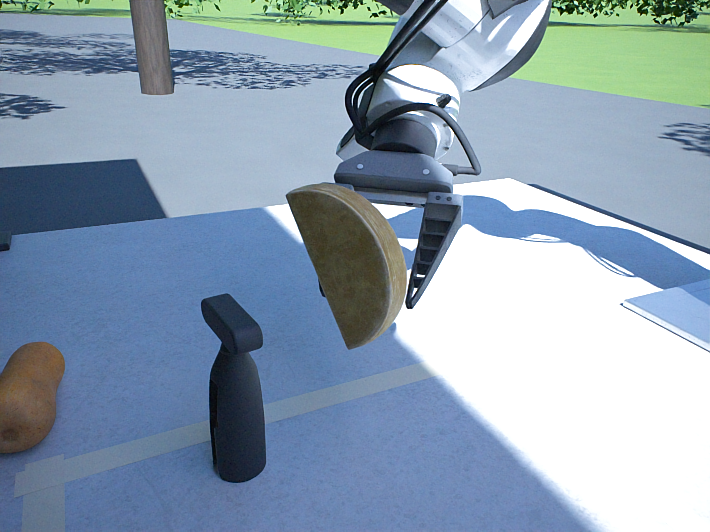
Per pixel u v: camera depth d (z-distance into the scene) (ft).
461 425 1.753
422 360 2.071
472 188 4.123
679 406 1.876
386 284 1.374
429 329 2.274
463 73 1.781
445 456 1.629
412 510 1.451
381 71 1.791
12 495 1.469
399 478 1.548
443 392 1.901
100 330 2.201
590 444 1.695
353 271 1.417
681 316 2.363
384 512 1.443
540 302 2.517
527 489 1.528
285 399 1.841
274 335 2.200
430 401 1.855
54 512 1.421
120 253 2.877
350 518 1.423
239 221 3.354
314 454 1.621
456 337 2.225
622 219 3.607
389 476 1.553
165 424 1.721
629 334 2.287
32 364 1.718
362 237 1.366
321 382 1.932
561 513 1.460
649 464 1.630
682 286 2.626
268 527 1.393
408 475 1.559
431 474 1.565
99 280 2.593
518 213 3.633
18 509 1.429
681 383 1.994
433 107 1.646
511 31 1.613
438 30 1.647
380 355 2.093
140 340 2.143
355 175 1.657
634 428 1.768
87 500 1.457
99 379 1.917
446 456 1.629
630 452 1.671
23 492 1.476
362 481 1.534
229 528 1.388
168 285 2.566
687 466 1.629
